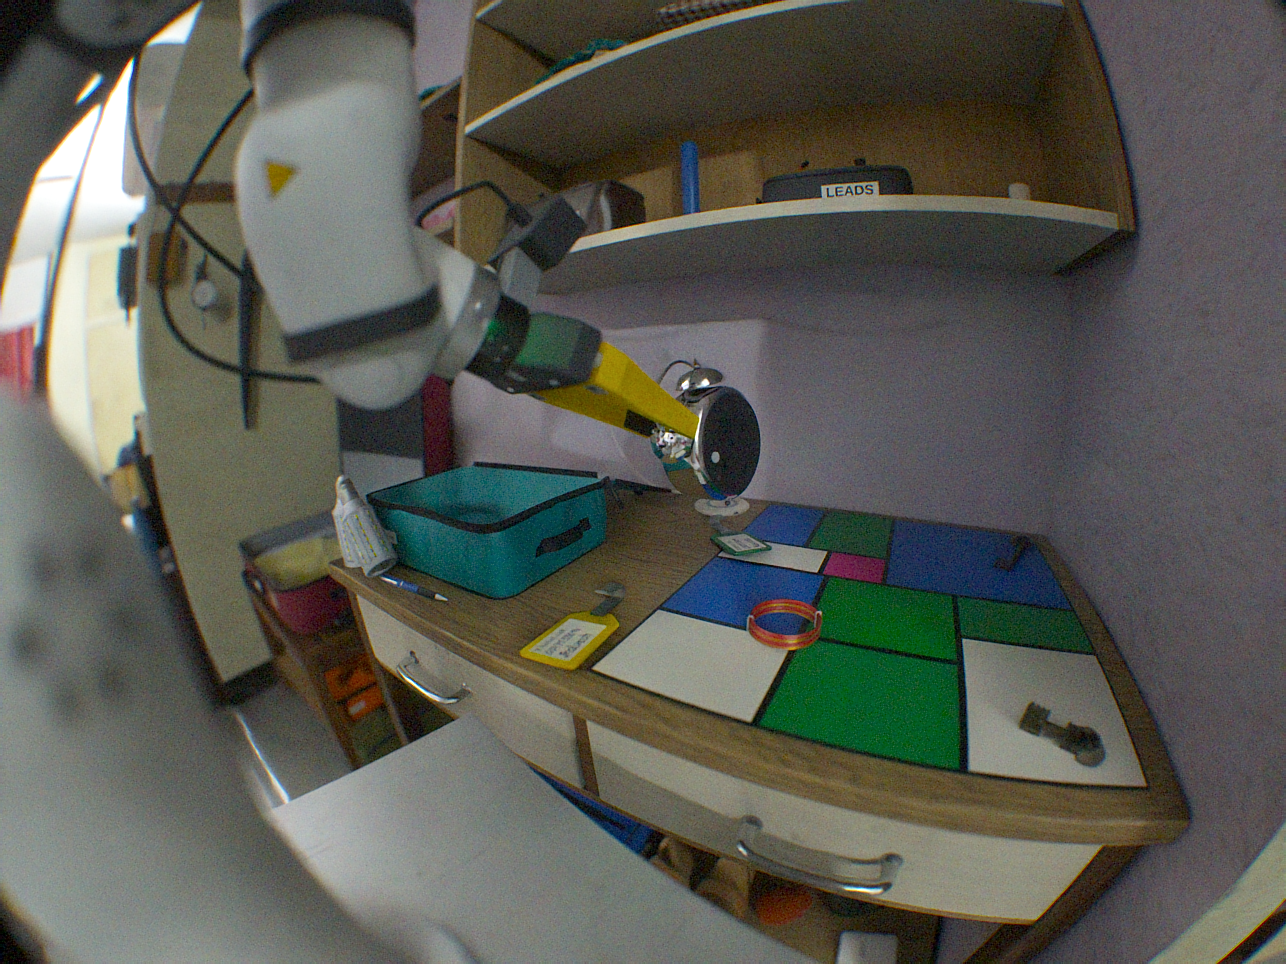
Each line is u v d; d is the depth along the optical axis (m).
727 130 0.652
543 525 0.508
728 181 0.682
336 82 0.101
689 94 0.558
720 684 0.337
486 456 1.163
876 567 0.518
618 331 0.875
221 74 0.622
